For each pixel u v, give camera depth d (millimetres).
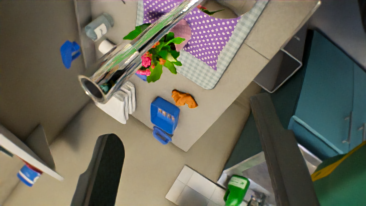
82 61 927
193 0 330
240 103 1467
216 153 1268
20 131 768
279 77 1168
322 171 263
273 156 95
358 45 1085
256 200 1114
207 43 561
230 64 590
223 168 1237
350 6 965
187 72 691
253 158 926
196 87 743
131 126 1222
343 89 931
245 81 606
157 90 889
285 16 409
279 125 105
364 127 796
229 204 1048
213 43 550
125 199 1044
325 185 232
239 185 1086
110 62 223
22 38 546
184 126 995
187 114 904
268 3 409
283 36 445
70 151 1079
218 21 493
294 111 793
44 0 538
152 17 588
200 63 631
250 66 558
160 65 502
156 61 480
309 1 358
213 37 536
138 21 631
